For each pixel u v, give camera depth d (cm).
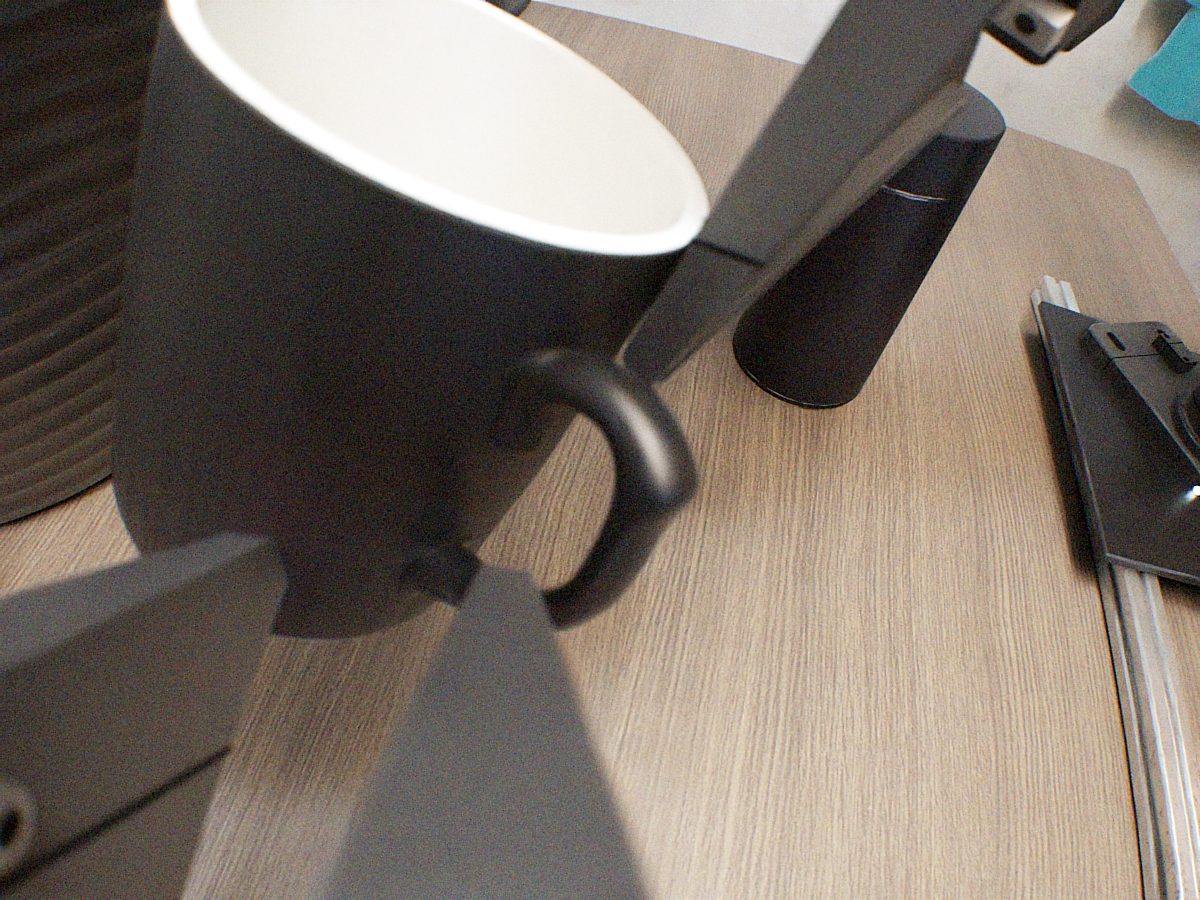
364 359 8.7
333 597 12.4
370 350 8.6
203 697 7.4
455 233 7.6
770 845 24.6
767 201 8.8
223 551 8.2
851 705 28.3
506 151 14.5
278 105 7.1
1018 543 34.6
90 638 5.3
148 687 6.3
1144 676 28.7
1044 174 61.1
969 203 54.9
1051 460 38.6
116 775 5.7
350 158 7.1
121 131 19.5
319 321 8.3
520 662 6.1
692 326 9.9
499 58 13.4
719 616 30.0
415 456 10.1
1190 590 34.4
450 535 12.3
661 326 10.2
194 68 7.1
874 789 26.3
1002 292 47.9
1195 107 113.0
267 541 9.0
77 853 5.1
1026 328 45.8
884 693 28.8
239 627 8.3
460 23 13.0
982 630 31.3
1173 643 32.2
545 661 6.2
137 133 20.2
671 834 24.4
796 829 25.0
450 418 9.7
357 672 26.3
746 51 66.4
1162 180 133.8
